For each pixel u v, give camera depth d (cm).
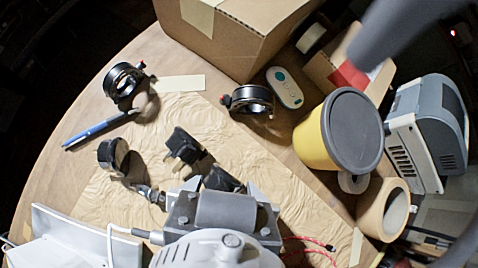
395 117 20.5
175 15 17.0
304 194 23.0
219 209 10.4
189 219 10.7
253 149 22.7
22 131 91.7
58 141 19.8
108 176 20.5
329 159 16.7
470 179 73.7
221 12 13.1
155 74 22.2
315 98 24.5
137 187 19.9
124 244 18.4
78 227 17.7
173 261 6.4
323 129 15.2
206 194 11.1
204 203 10.5
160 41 22.7
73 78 101.4
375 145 15.7
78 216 19.4
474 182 67.4
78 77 101.9
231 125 22.7
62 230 17.3
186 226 10.0
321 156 17.7
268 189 22.5
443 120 11.9
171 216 10.6
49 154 19.5
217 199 10.9
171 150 18.0
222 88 23.0
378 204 19.4
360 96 16.0
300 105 23.0
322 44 25.8
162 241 10.4
